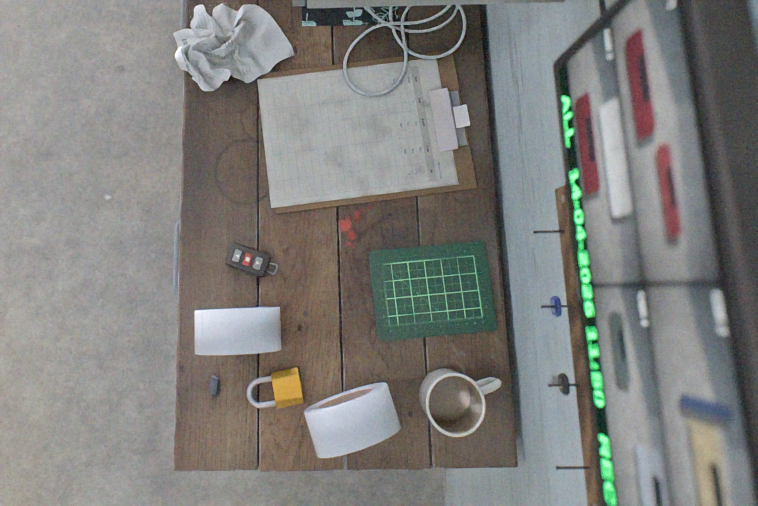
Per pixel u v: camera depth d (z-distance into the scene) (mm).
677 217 450
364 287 1145
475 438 1086
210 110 1222
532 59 1007
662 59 465
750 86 415
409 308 1133
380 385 1051
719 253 404
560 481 927
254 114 1219
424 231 1165
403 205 1176
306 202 1176
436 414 1090
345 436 980
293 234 1167
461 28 1251
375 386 1058
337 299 1141
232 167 1197
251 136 1210
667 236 464
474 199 1176
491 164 1190
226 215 1177
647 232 492
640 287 504
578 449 859
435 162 1189
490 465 1077
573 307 812
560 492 928
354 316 1134
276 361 1119
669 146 458
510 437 1086
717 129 410
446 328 1124
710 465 418
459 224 1166
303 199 1178
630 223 518
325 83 1227
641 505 511
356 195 1178
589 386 608
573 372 870
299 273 1152
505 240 1175
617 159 538
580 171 615
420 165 1188
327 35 1252
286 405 1089
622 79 527
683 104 440
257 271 1142
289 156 1196
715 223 408
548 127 944
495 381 1038
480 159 1192
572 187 635
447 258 1151
